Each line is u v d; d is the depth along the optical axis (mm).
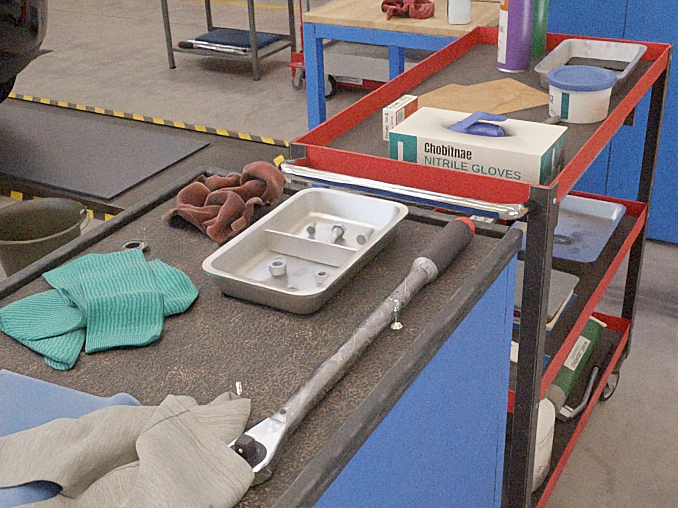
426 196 1219
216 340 886
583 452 2072
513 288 1080
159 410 737
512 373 1514
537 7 1840
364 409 764
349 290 963
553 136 1305
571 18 2751
